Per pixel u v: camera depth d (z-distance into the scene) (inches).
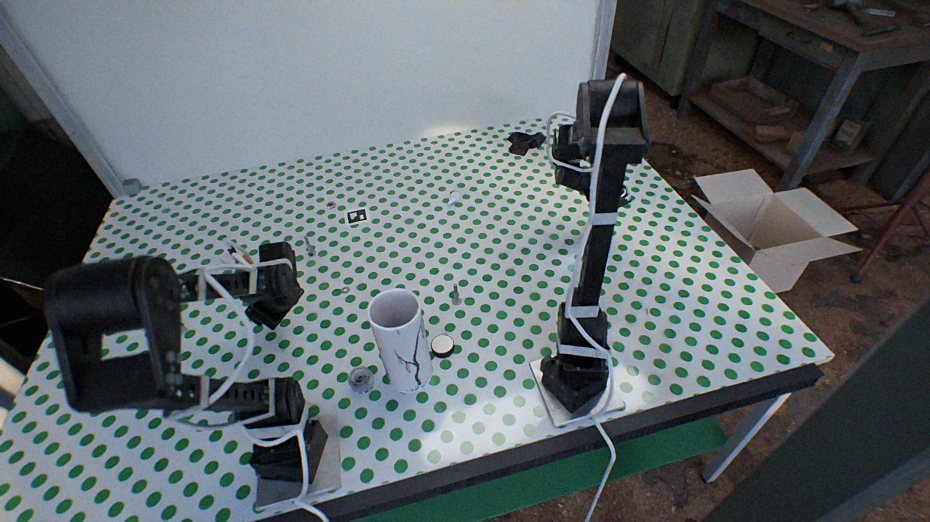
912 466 18.73
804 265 76.31
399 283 46.02
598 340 32.68
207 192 58.60
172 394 16.82
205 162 60.14
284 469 30.87
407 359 34.13
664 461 52.44
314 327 42.57
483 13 56.42
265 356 40.53
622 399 36.21
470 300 44.06
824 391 67.11
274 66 54.46
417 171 59.91
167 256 50.35
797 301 78.93
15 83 93.95
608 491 58.78
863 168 97.21
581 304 31.36
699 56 110.71
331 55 55.24
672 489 58.62
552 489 50.84
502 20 57.56
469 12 55.93
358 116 61.20
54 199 83.82
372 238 51.00
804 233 75.65
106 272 16.11
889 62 78.79
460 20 56.29
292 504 31.78
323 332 42.12
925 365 17.27
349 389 37.87
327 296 45.21
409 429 35.23
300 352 40.67
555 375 34.53
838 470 22.10
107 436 35.88
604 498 58.21
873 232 90.06
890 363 18.55
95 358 17.30
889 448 19.35
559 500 58.27
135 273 16.37
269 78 55.22
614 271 45.92
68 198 86.37
